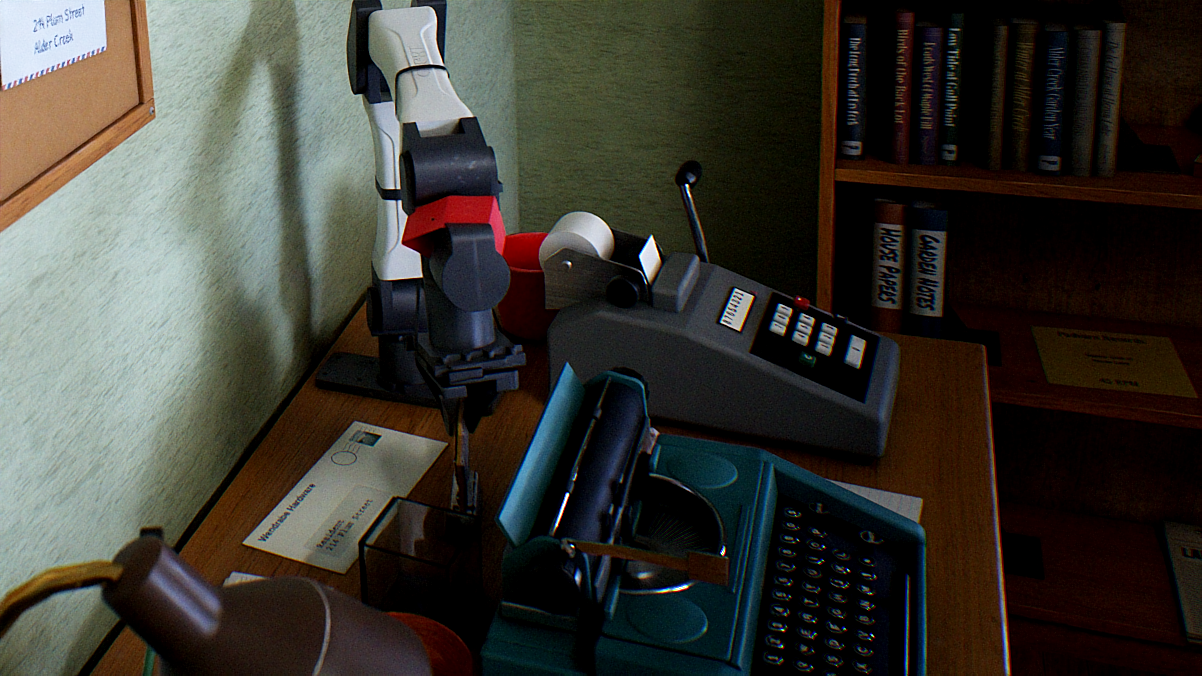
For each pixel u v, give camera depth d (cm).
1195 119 222.9
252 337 163.0
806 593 117.1
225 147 154.6
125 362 136.1
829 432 145.9
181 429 147.4
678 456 131.6
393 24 147.9
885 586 121.9
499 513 117.6
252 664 75.8
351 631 78.0
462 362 130.7
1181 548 230.9
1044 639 225.9
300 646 76.3
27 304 120.3
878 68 240.1
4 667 119.1
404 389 163.7
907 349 166.1
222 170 154.1
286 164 170.2
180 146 144.9
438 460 152.6
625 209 267.3
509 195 268.7
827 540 126.0
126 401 136.6
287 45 169.2
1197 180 204.8
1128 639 220.6
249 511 146.8
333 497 147.7
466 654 117.1
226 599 78.6
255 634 76.8
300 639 76.7
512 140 269.3
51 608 125.5
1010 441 246.2
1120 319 234.0
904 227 219.1
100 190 130.7
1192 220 226.5
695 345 150.3
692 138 258.9
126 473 137.1
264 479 151.9
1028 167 212.5
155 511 142.8
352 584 134.6
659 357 152.5
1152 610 220.5
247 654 76.2
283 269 170.5
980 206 238.9
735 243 260.4
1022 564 232.3
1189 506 237.0
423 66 141.5
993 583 127.6
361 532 141.8
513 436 155.8
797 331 152.8
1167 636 216.2
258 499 148.6
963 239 241.2
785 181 254.0
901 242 219.8
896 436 150.0
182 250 146.2
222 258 154.9
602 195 268.5
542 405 161.1
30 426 121.4
